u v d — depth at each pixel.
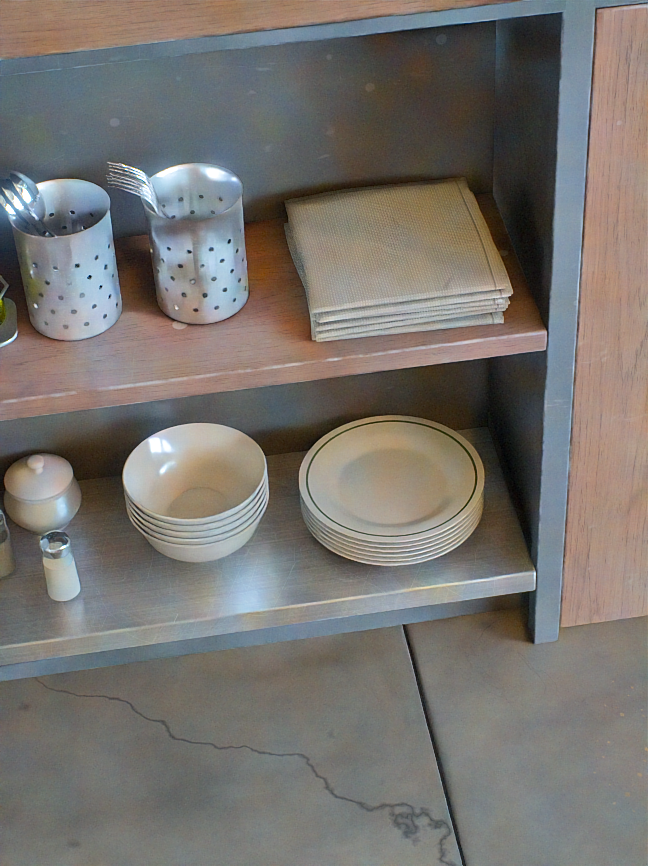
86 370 1.832
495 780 2.009
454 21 1.606
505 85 1.953
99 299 1.846
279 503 2.173
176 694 2.120
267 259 1.958
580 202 1.751
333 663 2.144
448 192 1.960
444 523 2.055
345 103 1.934
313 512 2.076
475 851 1.942
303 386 2.174
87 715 2.102
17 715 2.106
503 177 2.027
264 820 1.983
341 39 1.884
